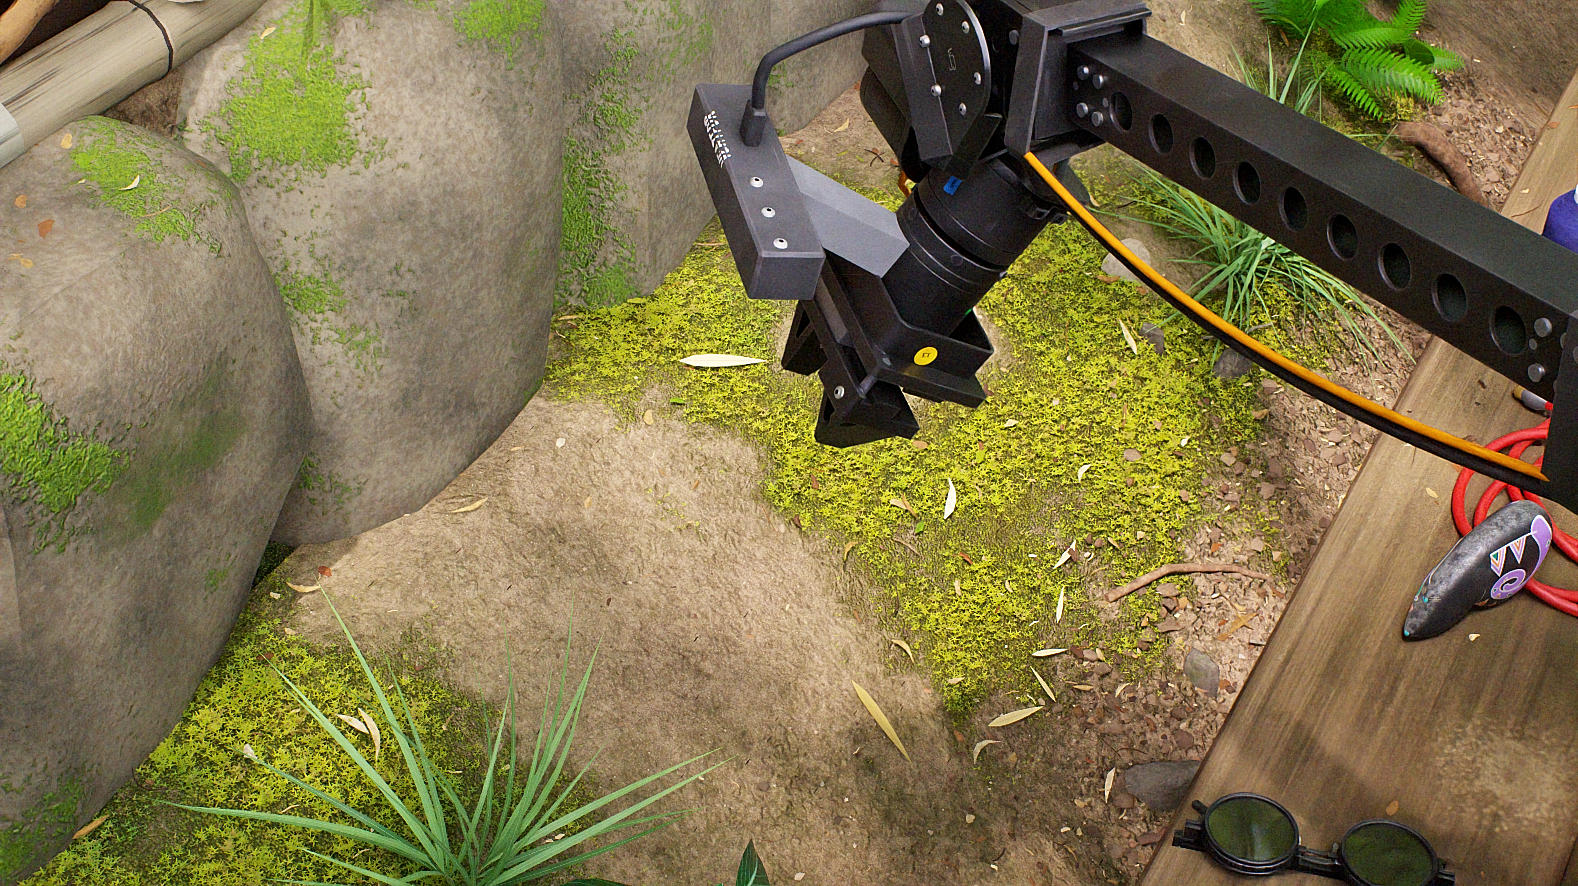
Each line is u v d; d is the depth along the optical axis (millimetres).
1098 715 2028
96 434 1404
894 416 1015
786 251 915
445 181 1707
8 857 1468
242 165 1644
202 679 1646
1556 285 681
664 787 1763
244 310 1528
